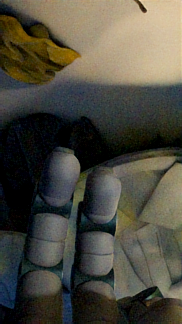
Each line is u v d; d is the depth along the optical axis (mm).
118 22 373
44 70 441
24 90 505
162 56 398
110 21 375
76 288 146
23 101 527
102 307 136
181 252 503
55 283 144
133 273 539
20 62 452
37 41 400
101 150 564
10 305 836
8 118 575
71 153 146
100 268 148
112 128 534
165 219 493
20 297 138
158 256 518
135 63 416
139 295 148
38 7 380
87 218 149
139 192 497
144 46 392
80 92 481
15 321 133
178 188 469
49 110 531
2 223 541
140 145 555
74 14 377
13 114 562
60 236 150
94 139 541
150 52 397
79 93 483
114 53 410
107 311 135
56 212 150
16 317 133
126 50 403
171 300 112
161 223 497
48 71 447
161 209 488
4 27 390
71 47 417
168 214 490
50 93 497
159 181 482
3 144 567
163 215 492
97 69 438
